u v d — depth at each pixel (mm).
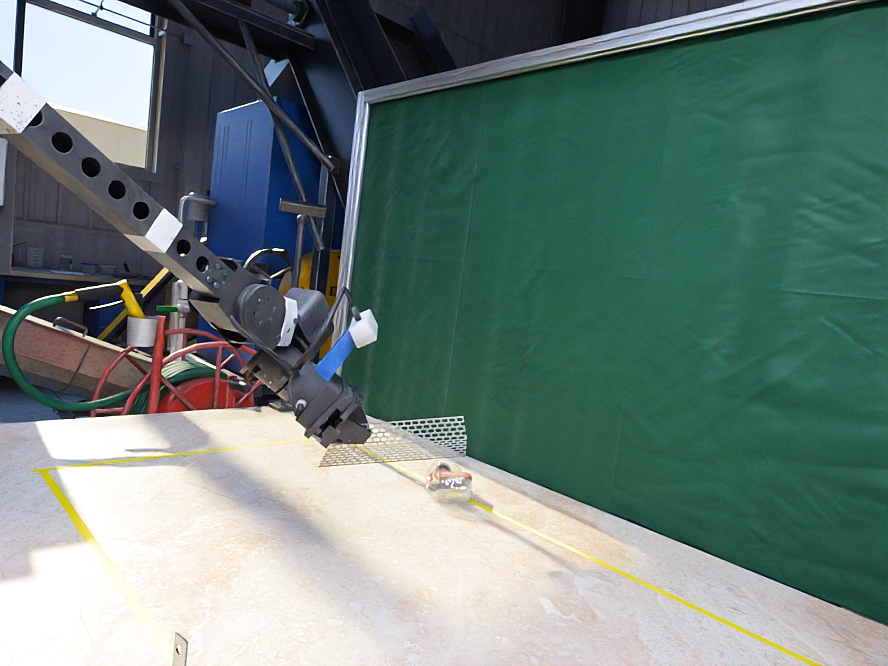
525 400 1317
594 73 1212
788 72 961
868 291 876
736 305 1011
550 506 1160
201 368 1908
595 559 948
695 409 1051
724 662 710
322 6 2333
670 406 1087
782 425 954
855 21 895
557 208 1268
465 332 1447
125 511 913
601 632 742
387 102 1689
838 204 907
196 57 5242
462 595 789
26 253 4599
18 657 574
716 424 1030
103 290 1492
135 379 2662
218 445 1281
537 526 1053
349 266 1770
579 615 775
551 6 8339
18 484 963
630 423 1141
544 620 753
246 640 642
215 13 2231
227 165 3047
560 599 810
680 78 1085
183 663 494
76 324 2516
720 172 1031
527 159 1325
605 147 1192
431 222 1546
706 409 1040
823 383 913
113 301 4586
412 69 2569
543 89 1301
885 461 859
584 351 1214
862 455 877
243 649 627
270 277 2466
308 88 2407
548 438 1273
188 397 1772
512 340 1348
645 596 847
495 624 731
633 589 864
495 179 1394
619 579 890
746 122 1002
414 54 2673
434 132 1546
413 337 1585
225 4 2112
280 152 2738
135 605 679
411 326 1591
